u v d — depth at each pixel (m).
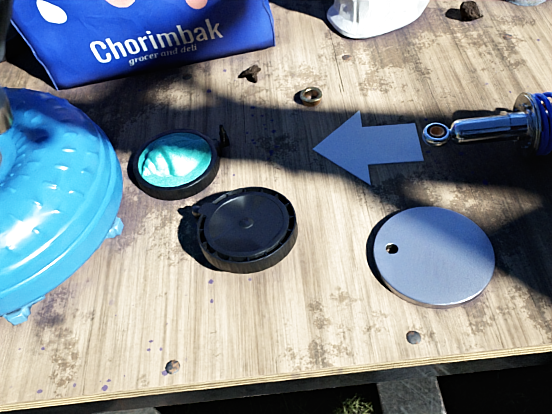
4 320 0.604
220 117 0.776
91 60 0.809
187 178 0.683
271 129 0.751
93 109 0.814
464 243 0.596
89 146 0.616
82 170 0.590
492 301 0.562
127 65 0.832
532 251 0.594
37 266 0.559
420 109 0.747
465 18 0.852
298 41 0.870
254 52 0.863
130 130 0.777
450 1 0.898
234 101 0.794
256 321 0.574
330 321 0.566
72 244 0.579
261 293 0.594
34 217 0.548
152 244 0.649
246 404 1.093
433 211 0.627
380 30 0.847
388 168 0.687
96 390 0.544
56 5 0.741
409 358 0.534
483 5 0.882
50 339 0.584
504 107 0.734
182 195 0.682
